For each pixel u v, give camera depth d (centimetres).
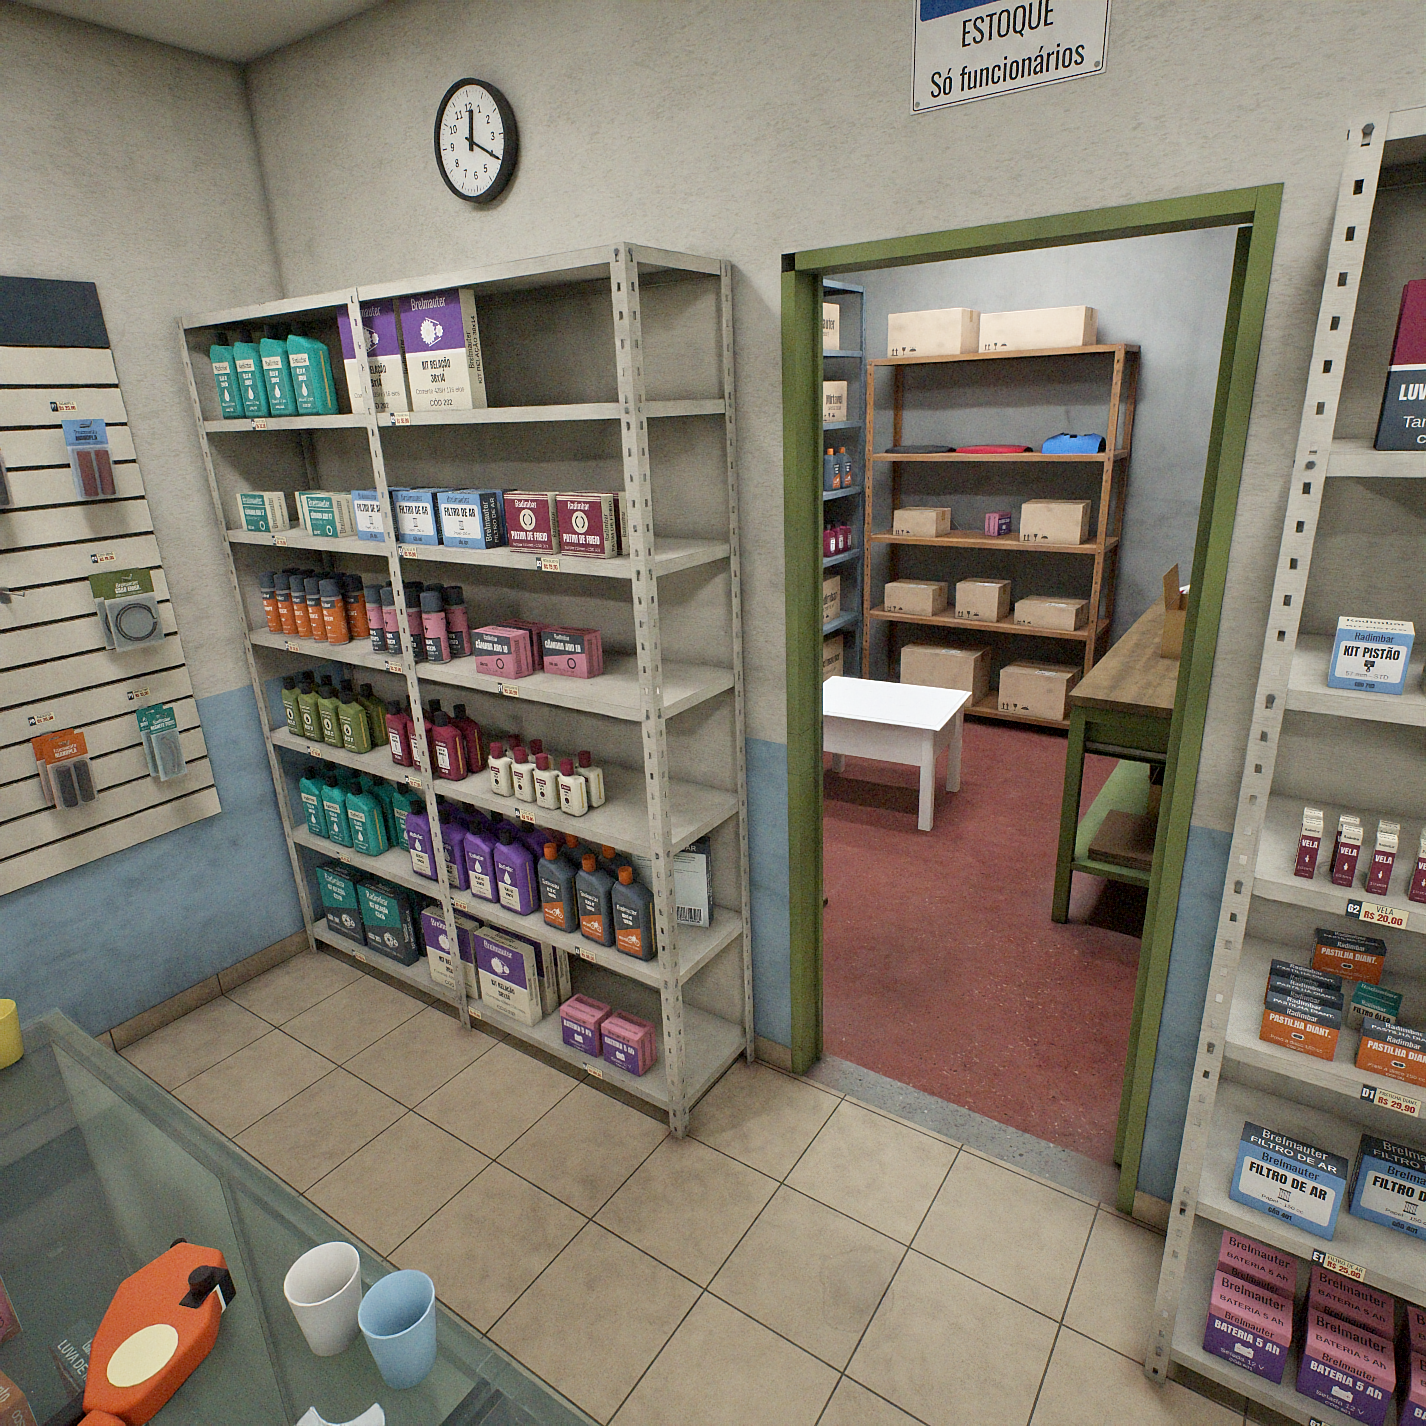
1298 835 148.0
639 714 198.4
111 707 258.4
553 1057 265.5
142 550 258.8
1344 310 110.8
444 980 283.6
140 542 258.0
